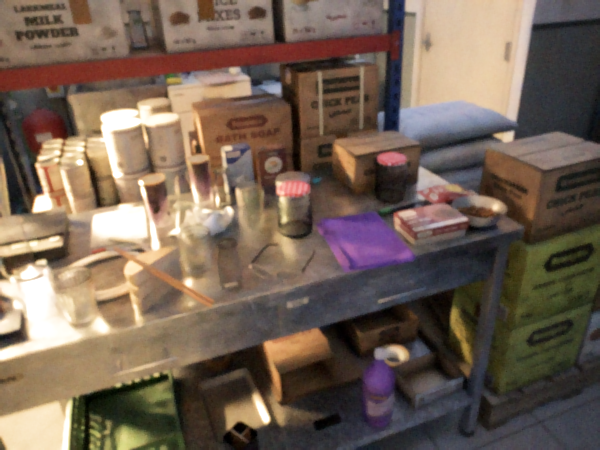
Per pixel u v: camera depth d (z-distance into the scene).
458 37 2.964
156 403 1.611
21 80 1.294
